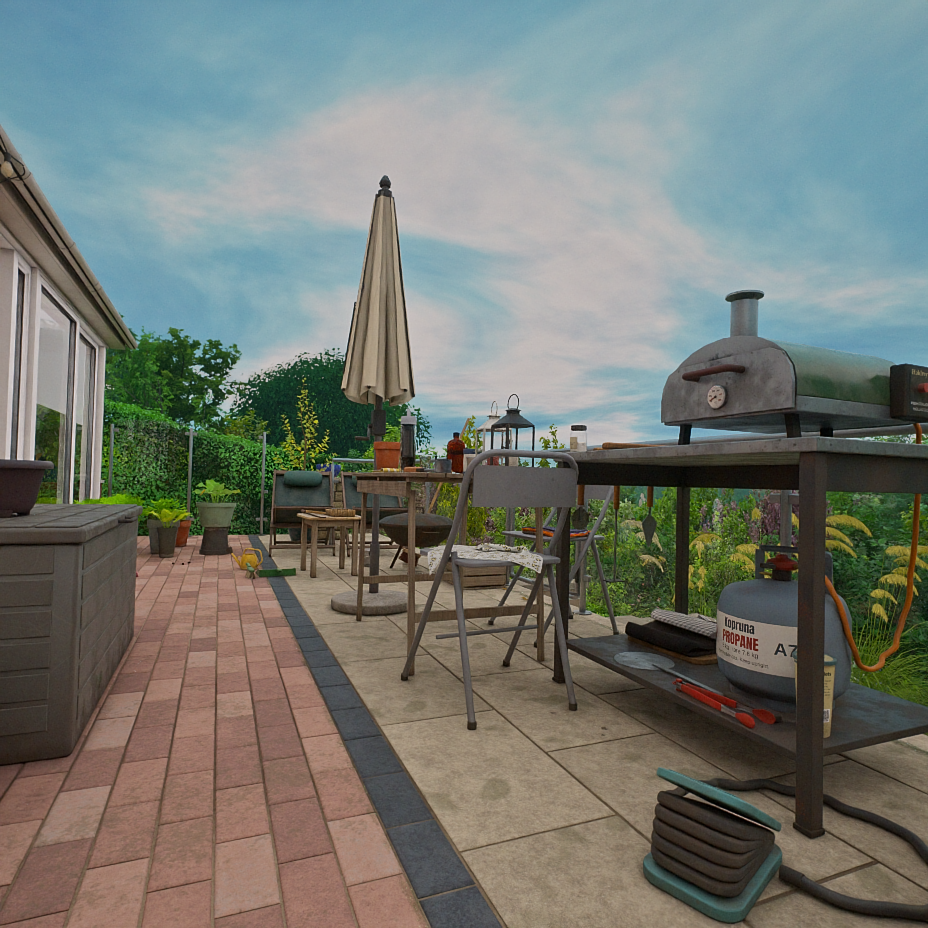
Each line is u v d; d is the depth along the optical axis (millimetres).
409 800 1270
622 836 1158
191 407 24289
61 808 1206
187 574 4061
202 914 925
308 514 4309
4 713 1370
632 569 7138
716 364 1449
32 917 914
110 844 1093
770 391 1304
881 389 1366
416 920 923
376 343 3056
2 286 3435
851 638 1399
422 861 1066
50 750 1407
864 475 1257
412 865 1054
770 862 1053
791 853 1118
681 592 2249
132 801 1240
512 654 2189
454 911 945
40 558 1401
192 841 1108
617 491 2219
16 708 1380
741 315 1452
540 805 1262
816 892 990
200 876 1013
